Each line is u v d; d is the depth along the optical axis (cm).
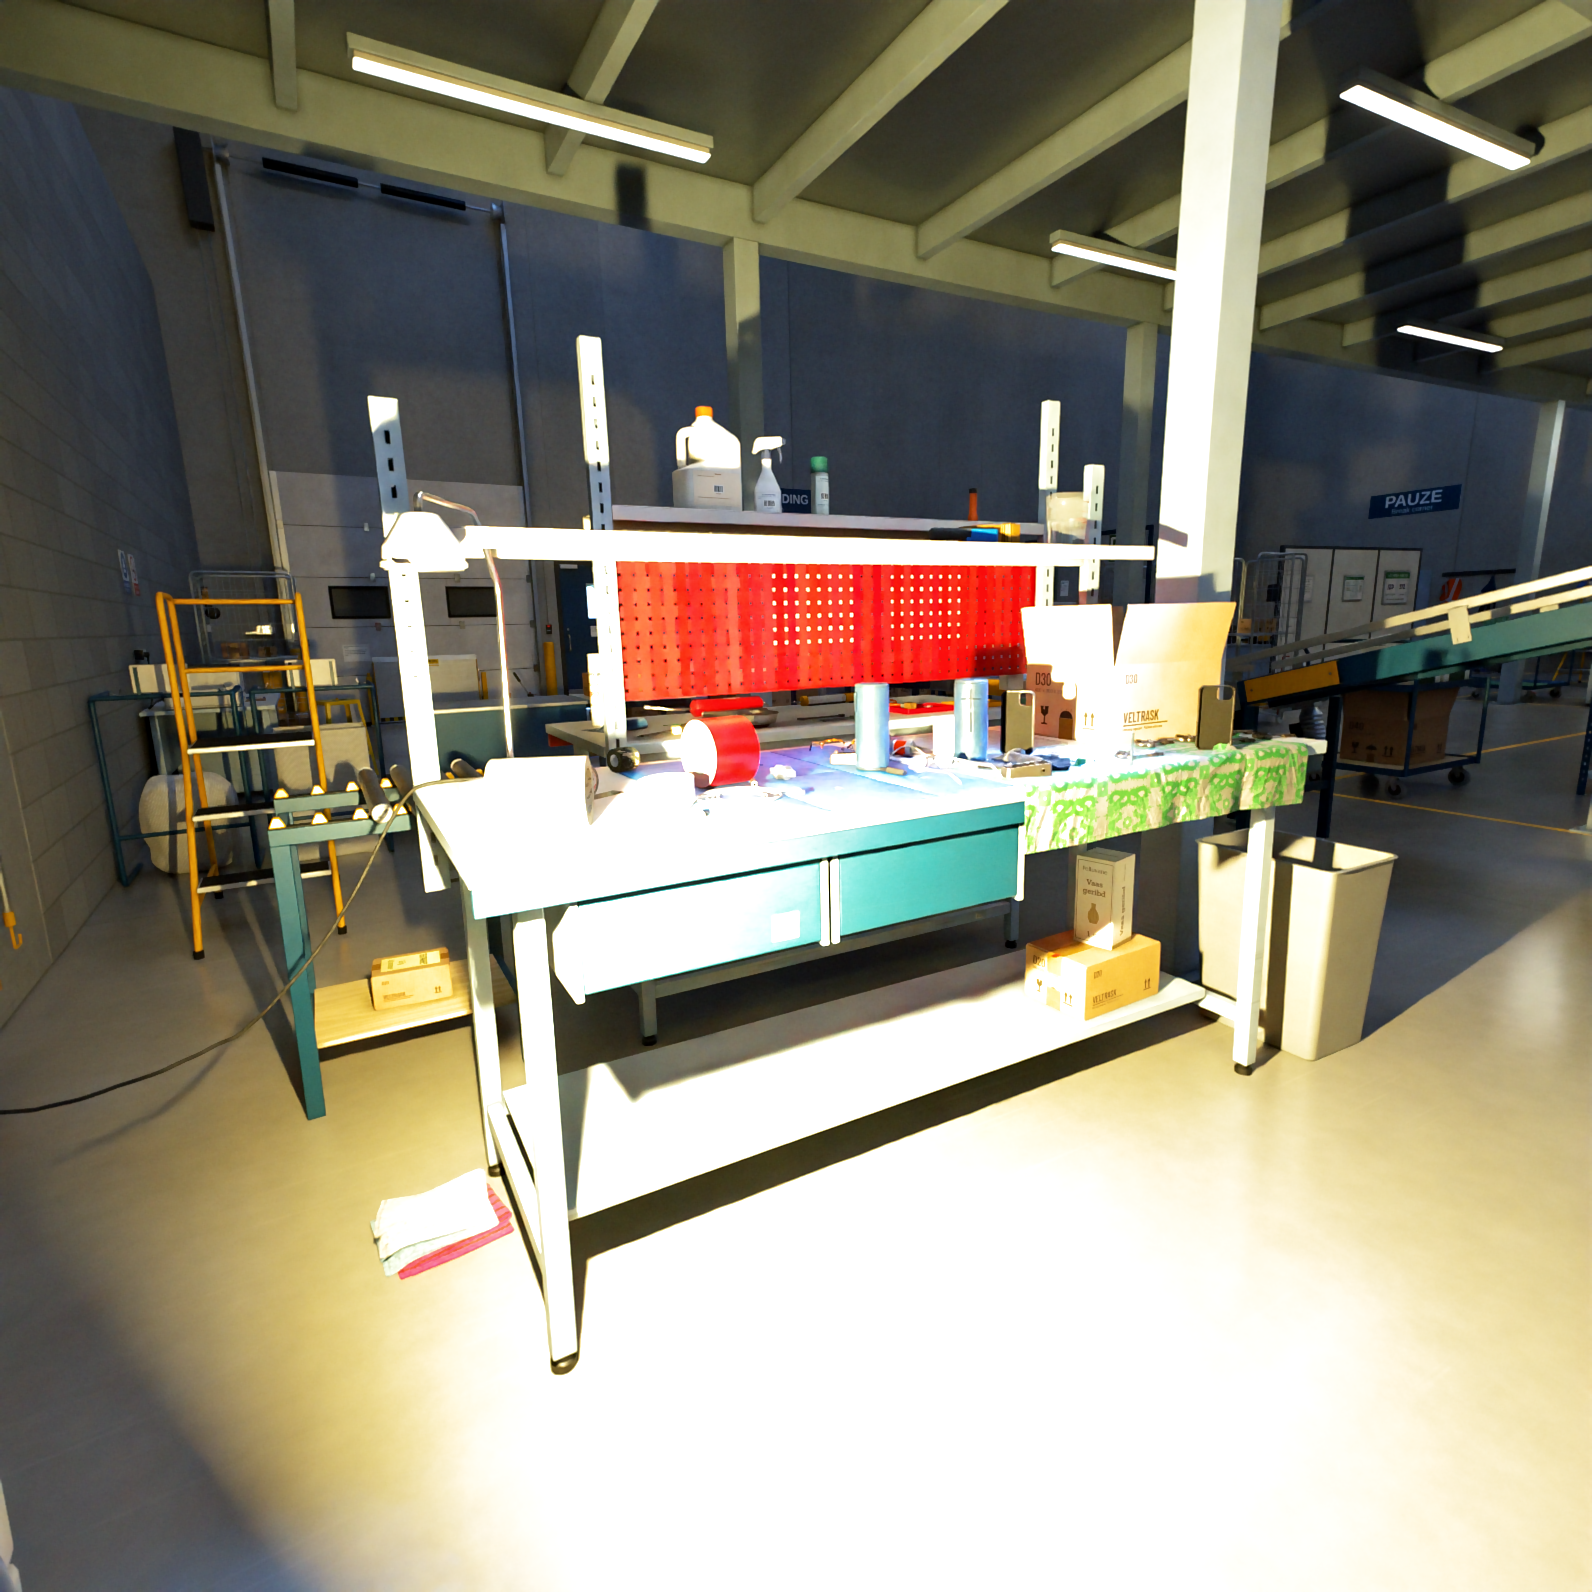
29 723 340.8
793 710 314.4
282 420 1037.8
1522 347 864.6
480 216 1105.8
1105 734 214.4
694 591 238.5
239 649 830.8
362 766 475.4
